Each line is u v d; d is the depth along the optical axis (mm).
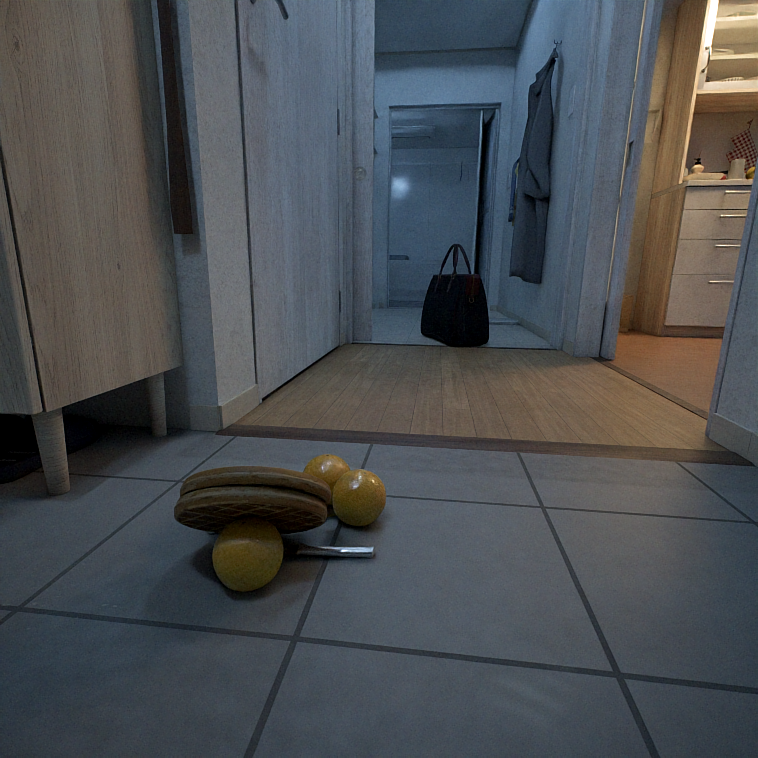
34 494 711
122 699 373
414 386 1435
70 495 709
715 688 391
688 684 394
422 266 5952
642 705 374
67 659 411
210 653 419
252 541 482
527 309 3104
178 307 951
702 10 2458
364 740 343
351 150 2124
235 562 472
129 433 983
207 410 992
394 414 1143
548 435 1007
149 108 833
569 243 2070
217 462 839
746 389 901
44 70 614
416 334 2704
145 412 1021
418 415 1138
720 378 978
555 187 2480
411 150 6321
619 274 1840
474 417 1128
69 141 658
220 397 1002
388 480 775
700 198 2538
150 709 365
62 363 661
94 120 704
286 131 1336
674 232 2644
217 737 343
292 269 1442
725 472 828
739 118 2793
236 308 1064
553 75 2639
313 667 405
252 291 1140
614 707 372
